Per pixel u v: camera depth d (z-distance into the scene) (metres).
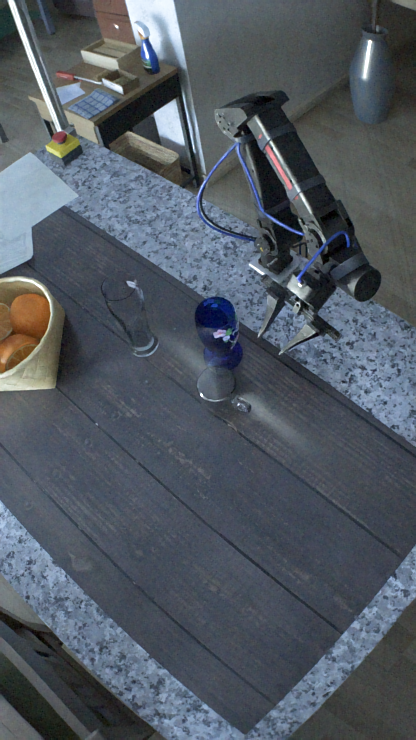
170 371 1.105
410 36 2.886
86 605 0.924
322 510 0.949
